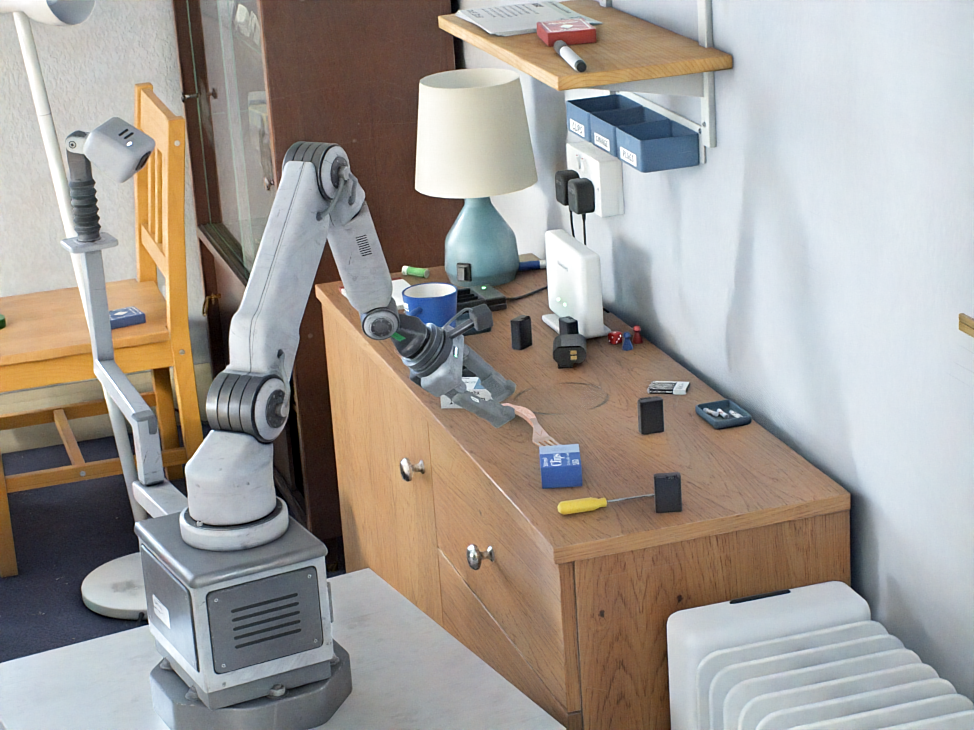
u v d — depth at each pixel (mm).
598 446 2896
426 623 2827
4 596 4310
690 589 2668
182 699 2568
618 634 2656
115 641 2836
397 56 4038
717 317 3077
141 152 2836
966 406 2417
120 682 2723
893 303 2549
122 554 4470
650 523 2643
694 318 3163
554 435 2945
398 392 3261
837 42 2585
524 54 2977
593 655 2654
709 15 2928
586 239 3570
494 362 3248
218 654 2508
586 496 2736
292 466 4443
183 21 4890
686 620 2573
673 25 3068
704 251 3086
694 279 3139
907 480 2584
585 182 3376
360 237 2741
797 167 2745
